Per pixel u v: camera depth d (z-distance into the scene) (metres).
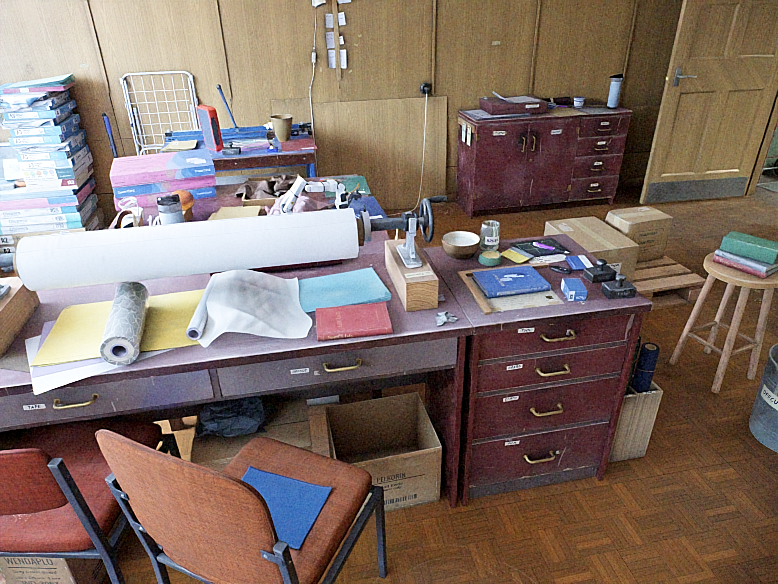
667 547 1.799
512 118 4.048
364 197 2.608
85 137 3.941
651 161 4.413
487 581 1.708
